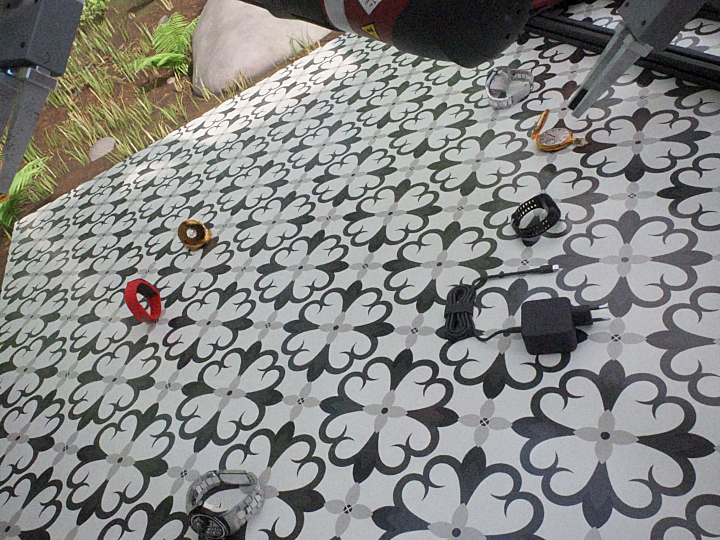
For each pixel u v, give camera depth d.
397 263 0.811
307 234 0.946
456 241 0.797
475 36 0.508
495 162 0.891
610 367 0.578
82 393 0.875
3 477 0.808
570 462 0.527
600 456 0.521
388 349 0.706
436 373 0.653
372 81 1.269
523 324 0.616
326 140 1.155
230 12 4.225
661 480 0.488
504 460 0.552
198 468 0.687
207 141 1.384
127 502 0.692
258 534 0.596
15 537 0.720
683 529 0.457
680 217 0.678
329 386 0.700
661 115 0.820
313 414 0.679
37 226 1.412
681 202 0.694
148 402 0.804
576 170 0.806
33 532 0.715
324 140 1.158
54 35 0.591
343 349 0.734
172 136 1.496
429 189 0.906
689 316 0.585
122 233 1.208
